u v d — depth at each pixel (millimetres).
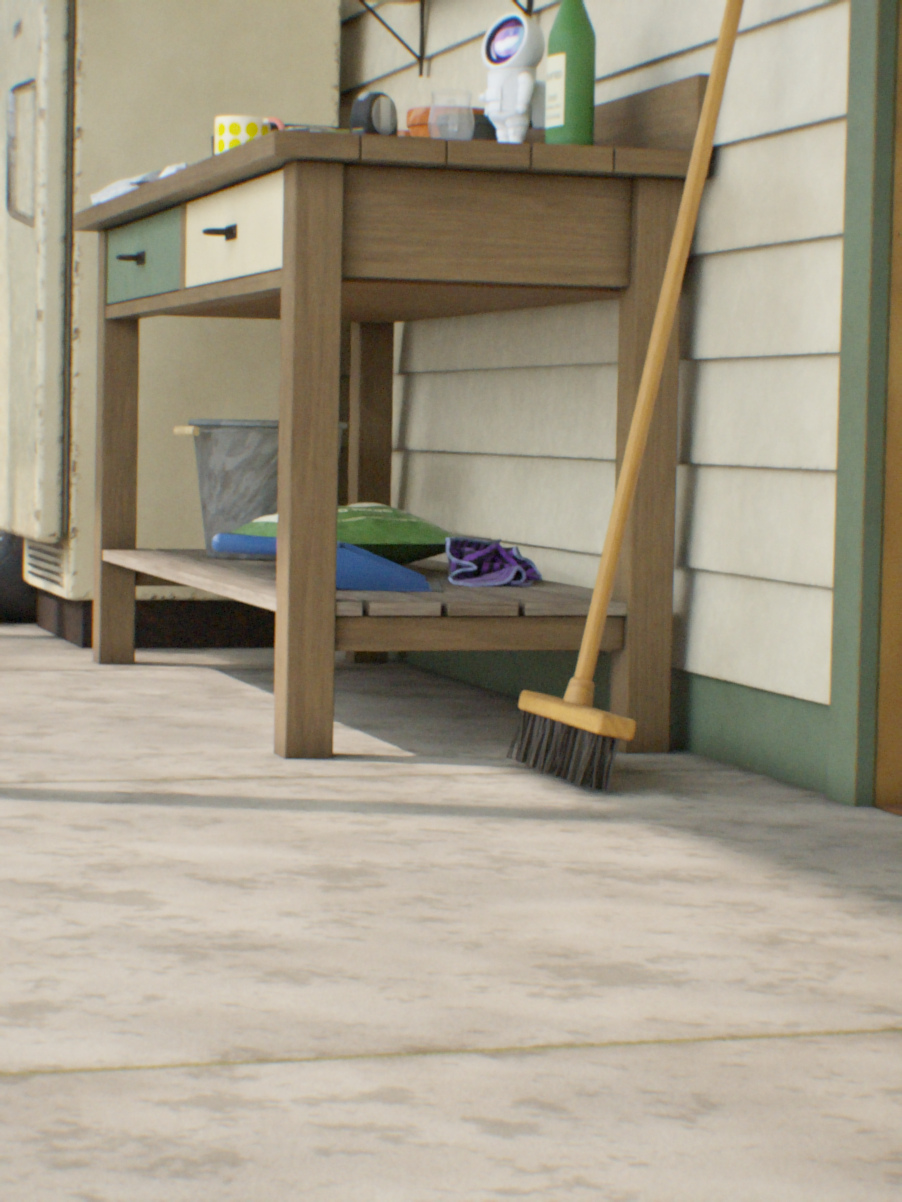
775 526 3701
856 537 3429
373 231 3822
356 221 3814
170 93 5551
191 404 5603
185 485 5610
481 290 4022
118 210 4820
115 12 5508
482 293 4111
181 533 5614
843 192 3496
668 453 3945
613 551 3640
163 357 5580
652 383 3641
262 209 3967
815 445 3571
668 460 3946
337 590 4077
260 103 5606
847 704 3452
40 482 5527
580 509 4436
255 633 5694
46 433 5520
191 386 5601
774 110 3697
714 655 3893
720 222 3877
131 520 5228
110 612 5228
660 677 3963
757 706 3766
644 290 3919
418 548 4458
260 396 5645
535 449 4634
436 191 3845
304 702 3810
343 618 3834
